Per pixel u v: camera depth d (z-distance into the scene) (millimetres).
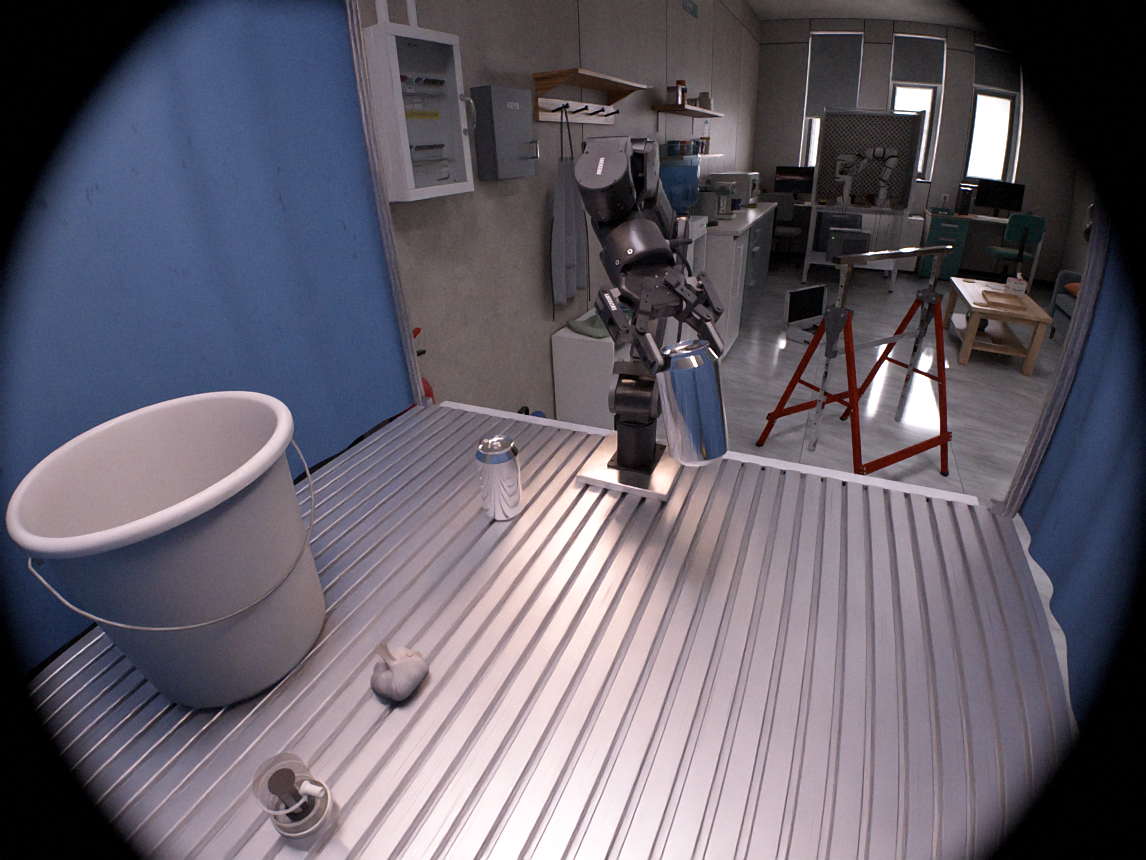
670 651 585
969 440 2567
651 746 500
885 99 5480
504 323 2095
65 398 575
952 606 606
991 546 689
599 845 412
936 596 622
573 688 563
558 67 2061
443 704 539
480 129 1676
